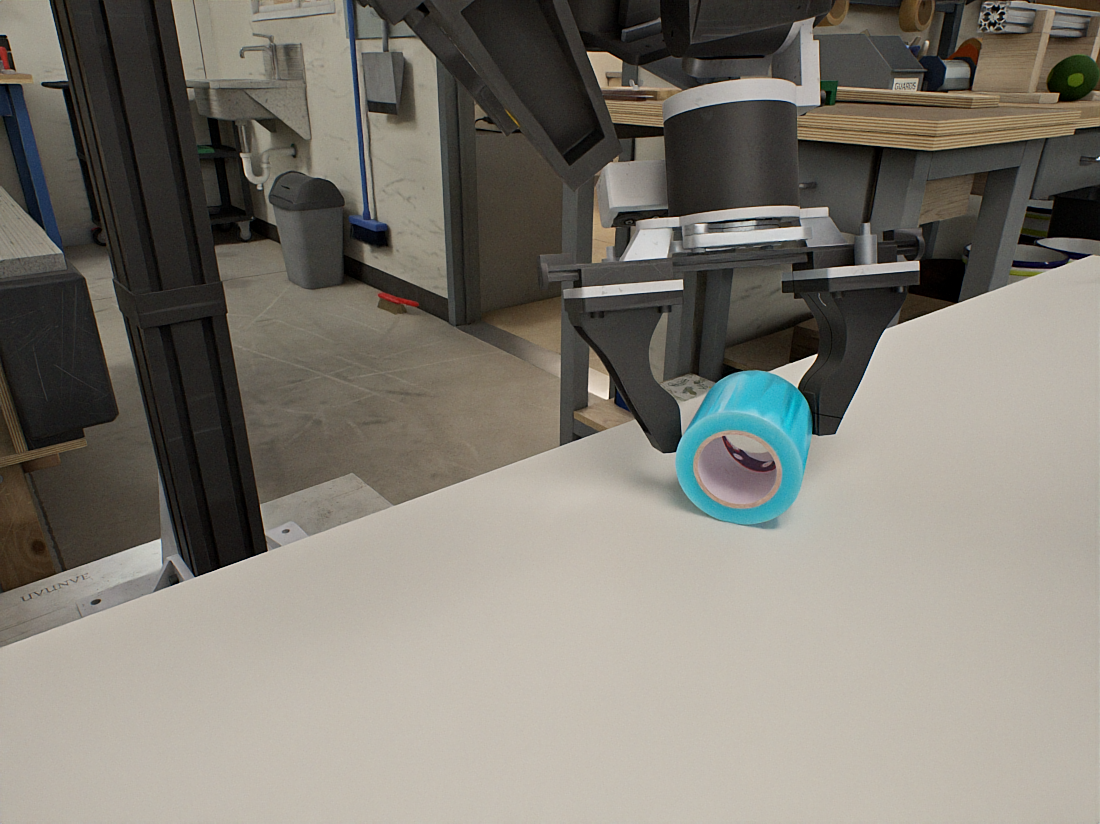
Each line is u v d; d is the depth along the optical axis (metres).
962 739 0.223
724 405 0.317
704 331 2.143
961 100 1.271
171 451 0.598
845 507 0.340
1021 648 0.259
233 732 0.223
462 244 2.930
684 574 0.294
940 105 1.298
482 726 0.226
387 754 0.217
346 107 3.323
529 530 0.321
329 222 3.450
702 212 0.313
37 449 1.376
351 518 0.894
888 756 0.218
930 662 0.252
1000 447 0.396
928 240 2.729
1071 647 0.259
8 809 0.200
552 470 0.369
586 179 0.217
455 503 0.340
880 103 1.424
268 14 3.702
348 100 3.292
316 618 0.269
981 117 1.047
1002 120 1.087
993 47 1.523
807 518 0.332
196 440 0.608
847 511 0.337
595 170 0.216
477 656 0.253
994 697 0.238
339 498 0.934
